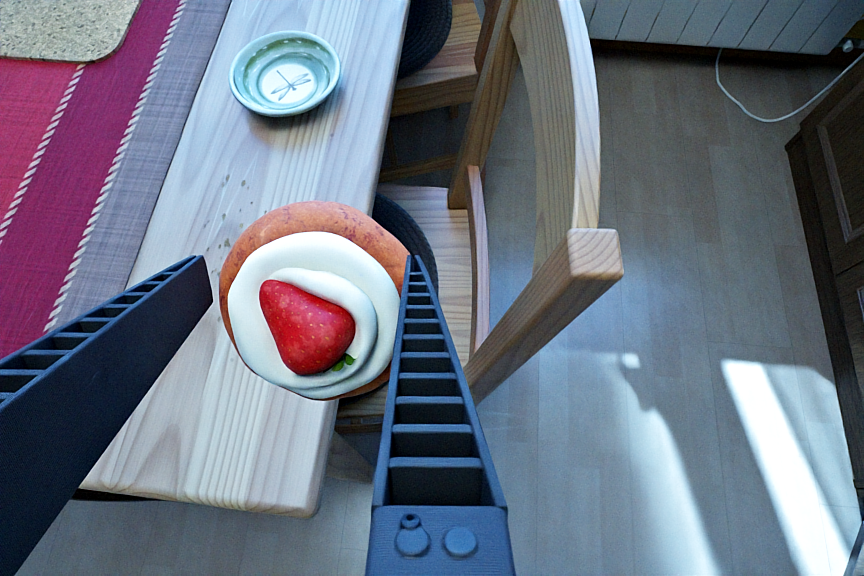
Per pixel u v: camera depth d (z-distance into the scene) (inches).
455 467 3.08
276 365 6.65
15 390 4.11
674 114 54.54
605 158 52.43
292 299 6.24
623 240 48.88
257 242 6.72
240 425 13.53
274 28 18.94
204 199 16.16
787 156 52.44
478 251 24.35
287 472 13.08
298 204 6.86
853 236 41.74
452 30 34.76
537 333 14.28
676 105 55.00
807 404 42.93
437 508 2.75
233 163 16.67
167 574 38.47
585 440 41.99
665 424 42.41
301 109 16.34
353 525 39.71
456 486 3.15
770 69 56.89
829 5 46.67
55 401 4.10
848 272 42.07
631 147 52.94
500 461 41.43
